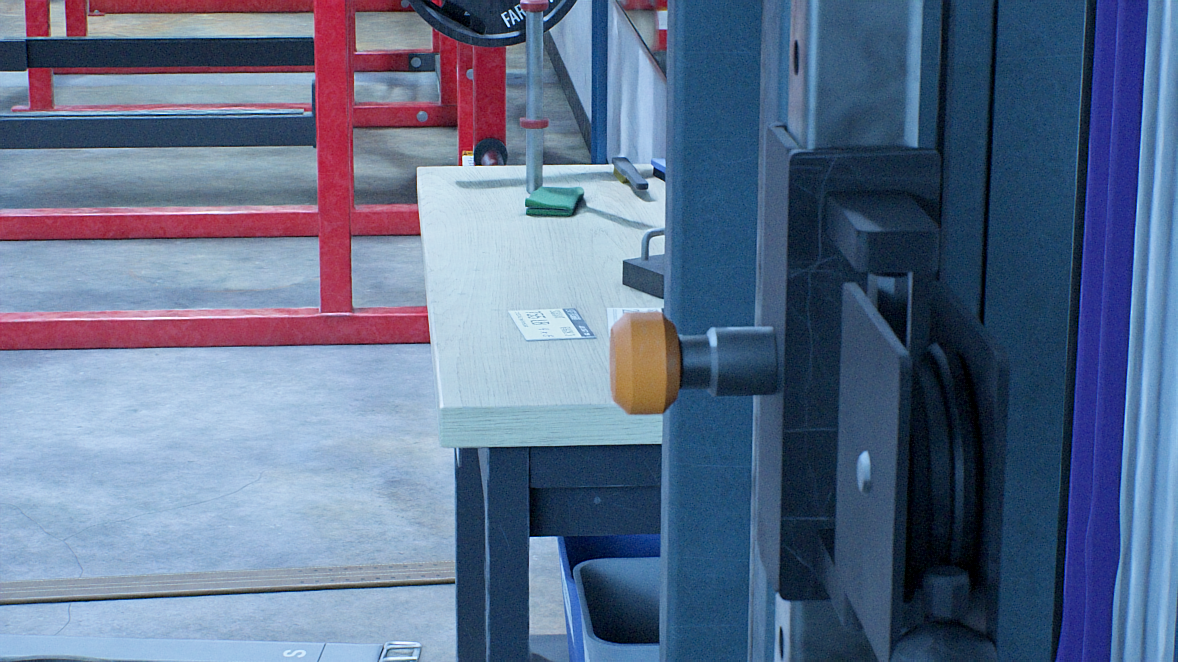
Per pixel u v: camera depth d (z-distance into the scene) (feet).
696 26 5.338
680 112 5.382
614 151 25.682
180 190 26.569
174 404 19.334
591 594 11.446
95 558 16.160
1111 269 7.632
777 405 3.413
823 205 3.302
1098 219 7.802
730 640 5.685
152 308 22.021
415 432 18.693
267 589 15.599
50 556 16.191
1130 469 8.214
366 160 28.082
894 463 2.831
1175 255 7.716
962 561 2.889
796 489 3.396
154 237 24.471
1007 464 4.162
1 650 14.668
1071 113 4.024
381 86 32.536
